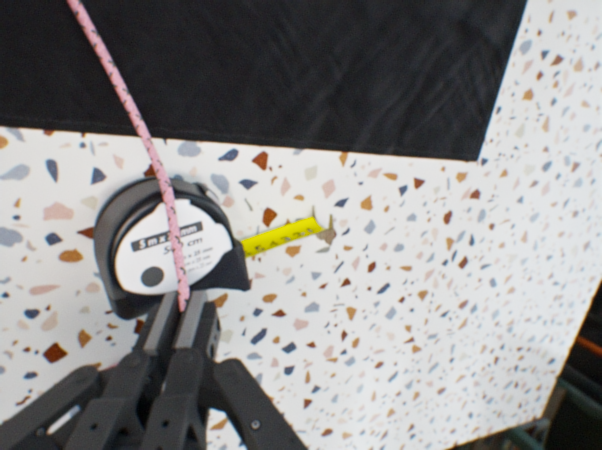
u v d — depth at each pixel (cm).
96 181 23.8
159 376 17.9
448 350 44.7
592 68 37.9
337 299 35.1
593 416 201.1
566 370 220.9
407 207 34.6
